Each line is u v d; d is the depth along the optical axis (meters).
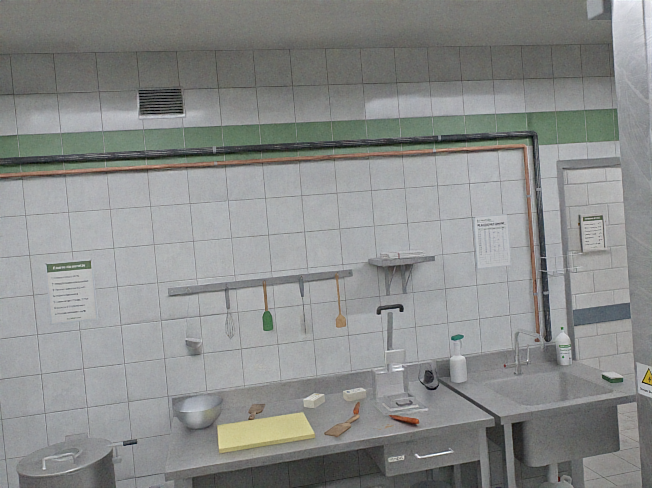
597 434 2.701
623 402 2.665
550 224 3.378
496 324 3.312
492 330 3.307
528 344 3.145
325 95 3.080
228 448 2.380
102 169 2.807
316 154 3.073
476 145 3.269
